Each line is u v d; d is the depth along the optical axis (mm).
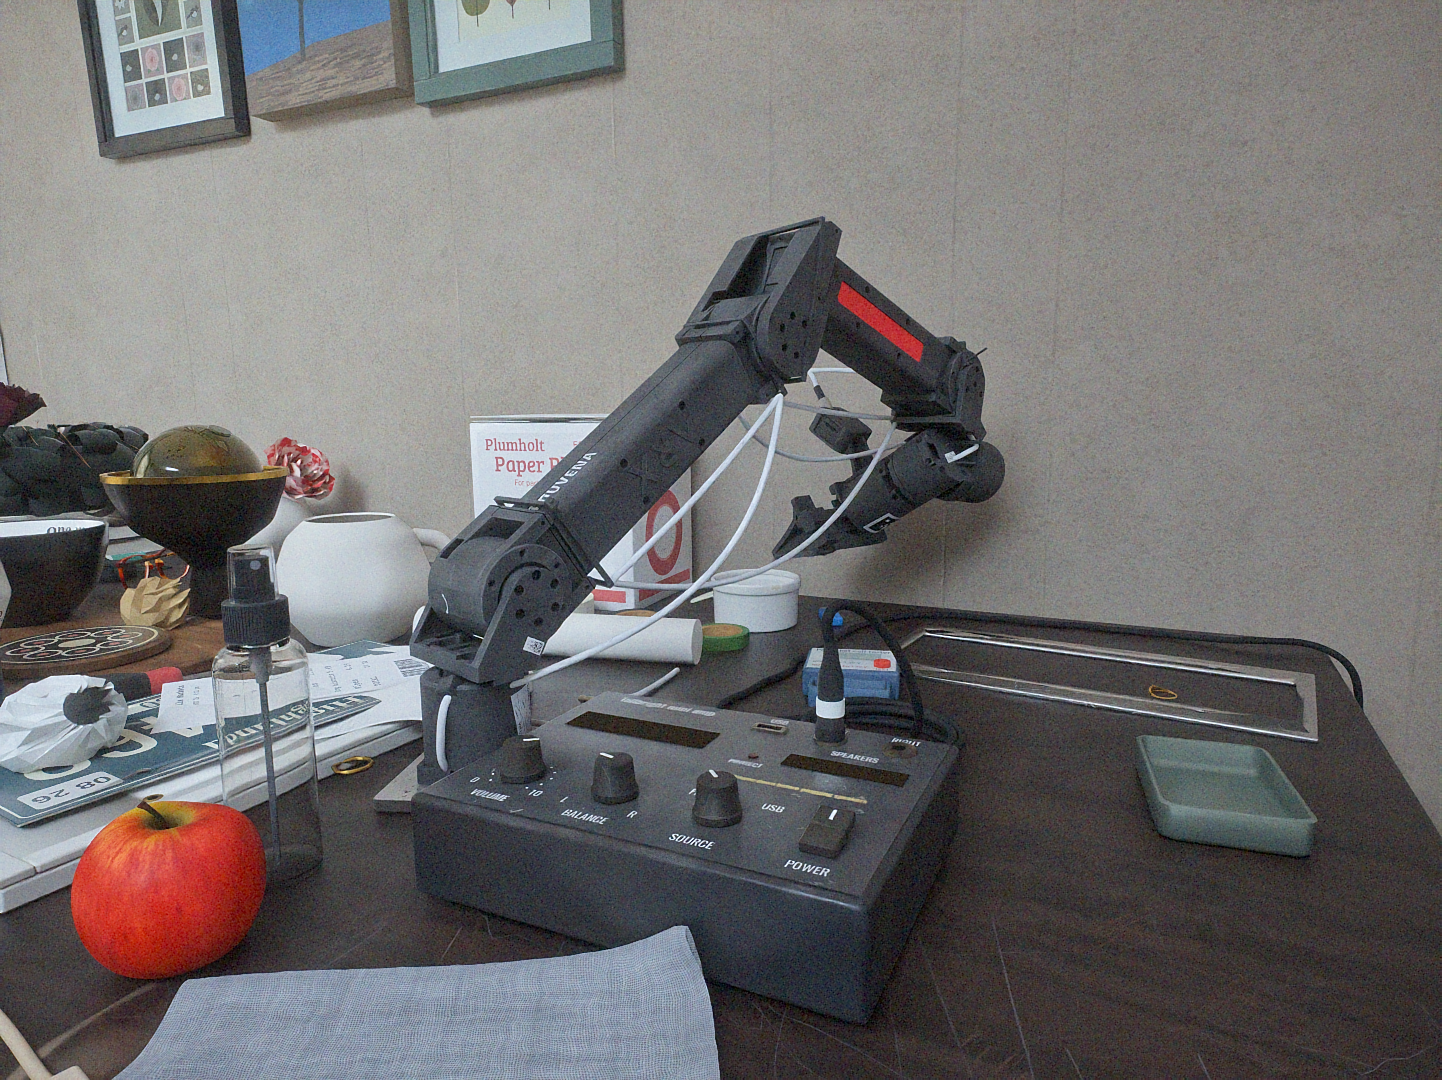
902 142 938
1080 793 514
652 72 1050
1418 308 776
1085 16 851
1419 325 778
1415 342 780
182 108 1379
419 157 1216
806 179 988
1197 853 447
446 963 366
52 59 1511
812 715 595
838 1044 318
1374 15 763
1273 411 831
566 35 1077
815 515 832
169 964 349
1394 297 782
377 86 1177
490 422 1033
